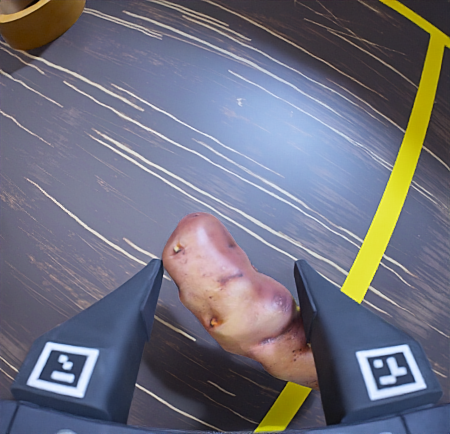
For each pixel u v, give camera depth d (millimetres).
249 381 219
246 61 263
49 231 232
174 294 228
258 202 242
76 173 241
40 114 249
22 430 58
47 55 260
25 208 234
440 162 255
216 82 258
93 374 83
